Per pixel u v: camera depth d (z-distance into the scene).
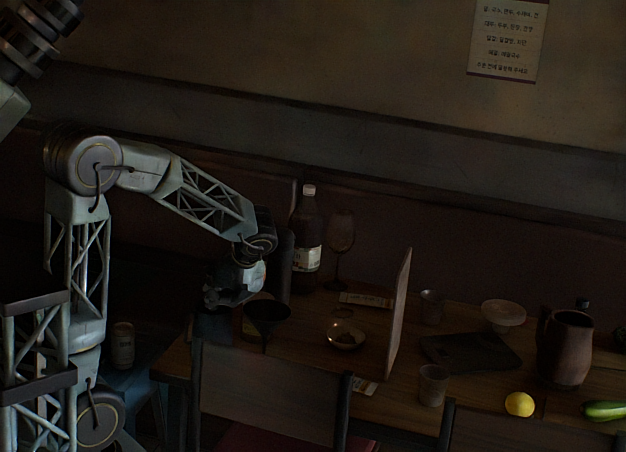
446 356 2.438
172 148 3.251
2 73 1.679
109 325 3.109
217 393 2.195
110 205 3.346
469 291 3.114
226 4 3.091
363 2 2.978
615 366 2.513
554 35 2.867
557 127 2.957
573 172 2.989
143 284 3.274
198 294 3.250
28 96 3.386
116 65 3.262
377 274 3.176
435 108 3.034
